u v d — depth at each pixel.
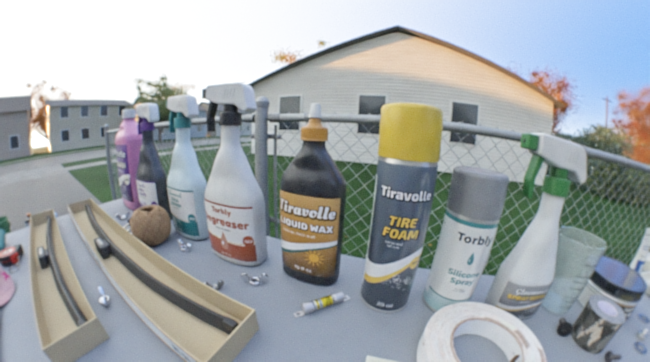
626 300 0.080
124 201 0.433
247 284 0.253
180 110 0.305
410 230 0.190
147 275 0.201
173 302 0.184
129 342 0.122
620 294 0.090
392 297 0.210
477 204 0.172
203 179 0.342
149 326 0.143
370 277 0.222
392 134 0.183
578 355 0.086
